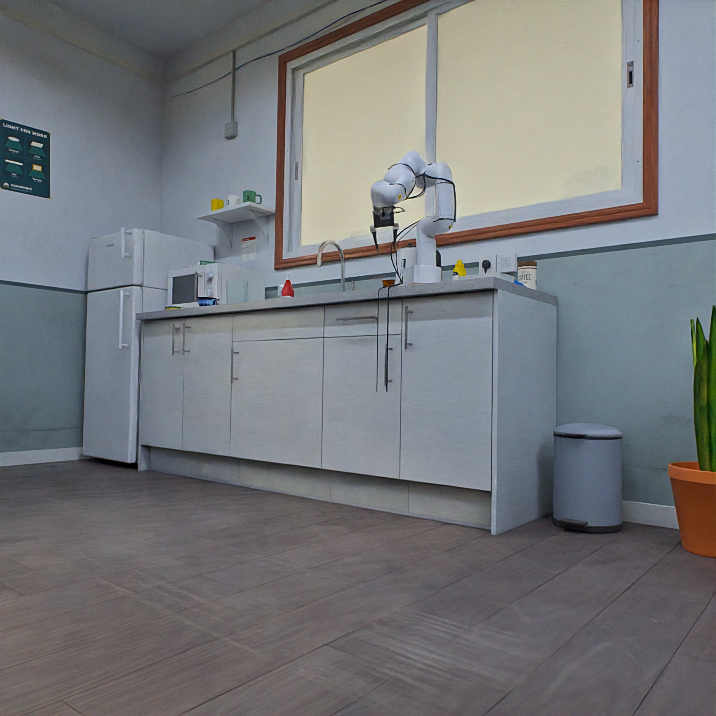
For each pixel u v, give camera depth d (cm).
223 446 311.1
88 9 398.2
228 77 409.5
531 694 105.9
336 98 357.2
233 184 402.4
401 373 245.9
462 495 233.7
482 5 296.3
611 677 112.6
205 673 111.5
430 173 243.6
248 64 397.4
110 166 422.8
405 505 249.5
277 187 373.9
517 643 126.7
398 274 249.1
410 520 239.4
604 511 223.6
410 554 191.6
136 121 438.5
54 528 217.2
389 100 333.3
